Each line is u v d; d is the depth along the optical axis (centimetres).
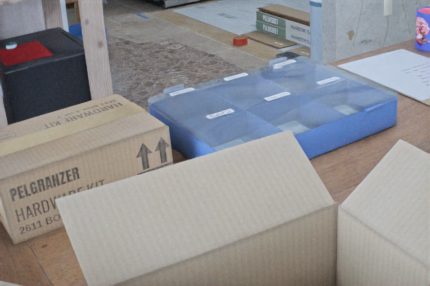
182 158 104.8
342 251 66.5
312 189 65.2
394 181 63.3
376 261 61.2
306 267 65.7
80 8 231.3
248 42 431.1
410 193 61.2
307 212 63.3
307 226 63.7
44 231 83.2
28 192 80.1
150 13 526.6
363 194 64.4
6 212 78.6
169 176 61.4
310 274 66.5
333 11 323.9
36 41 262.9
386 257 59.6
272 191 63.7
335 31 326.9
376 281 62.1
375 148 105.8
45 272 74.9
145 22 497.8
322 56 341.7
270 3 540.5
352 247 64.6
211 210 60.4
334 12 323.5
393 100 111.4
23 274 74.3
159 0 574.4
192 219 59.1
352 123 106.3
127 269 54.0
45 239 82.0
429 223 57.5
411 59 148.9
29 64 231.7
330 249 66.9
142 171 91.5
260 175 64.5
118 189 58.8
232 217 60.5
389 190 62.9
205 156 64.1
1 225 85.2
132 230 56.6
